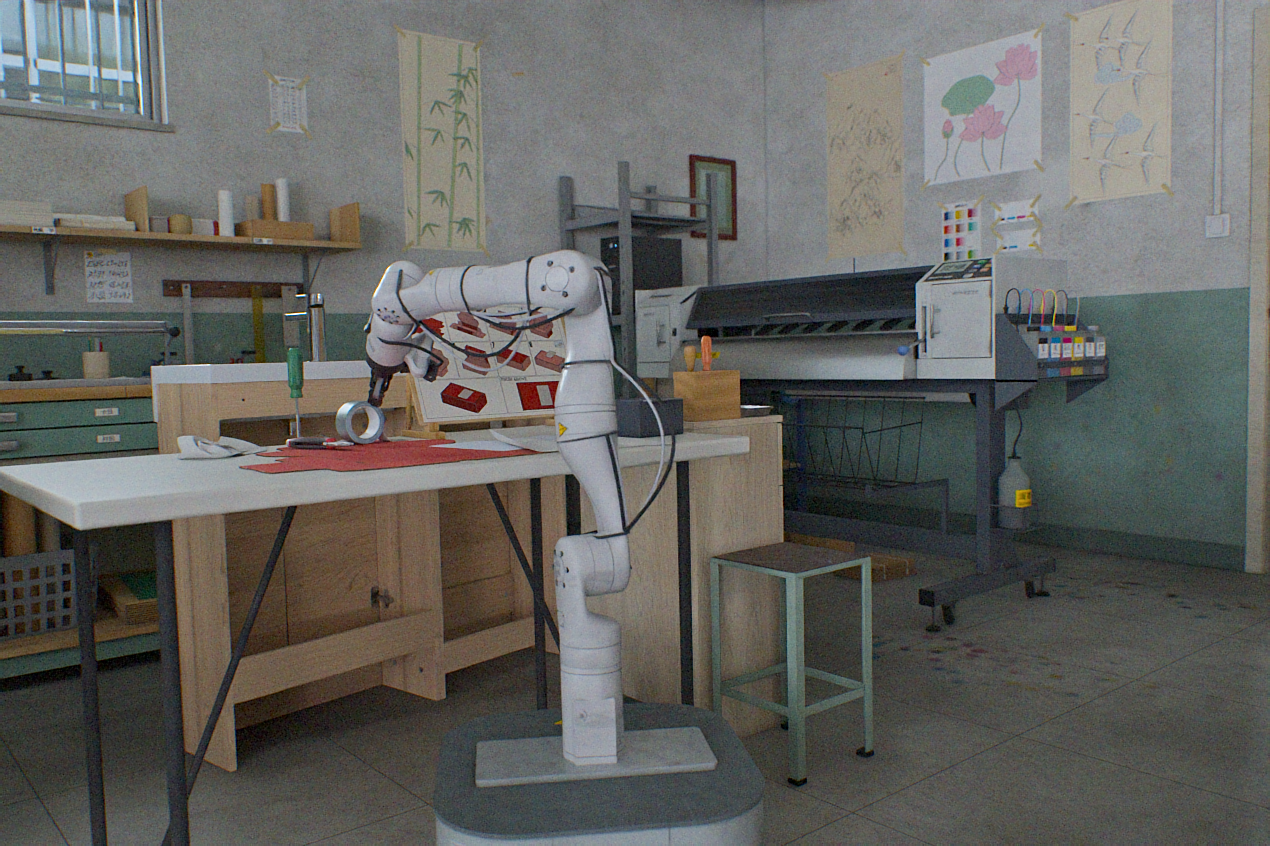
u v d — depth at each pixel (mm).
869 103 5260
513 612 3275
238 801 2154
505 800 1424
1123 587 3831
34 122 3550
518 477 1700
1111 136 4332
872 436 5374
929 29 4968
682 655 2040
